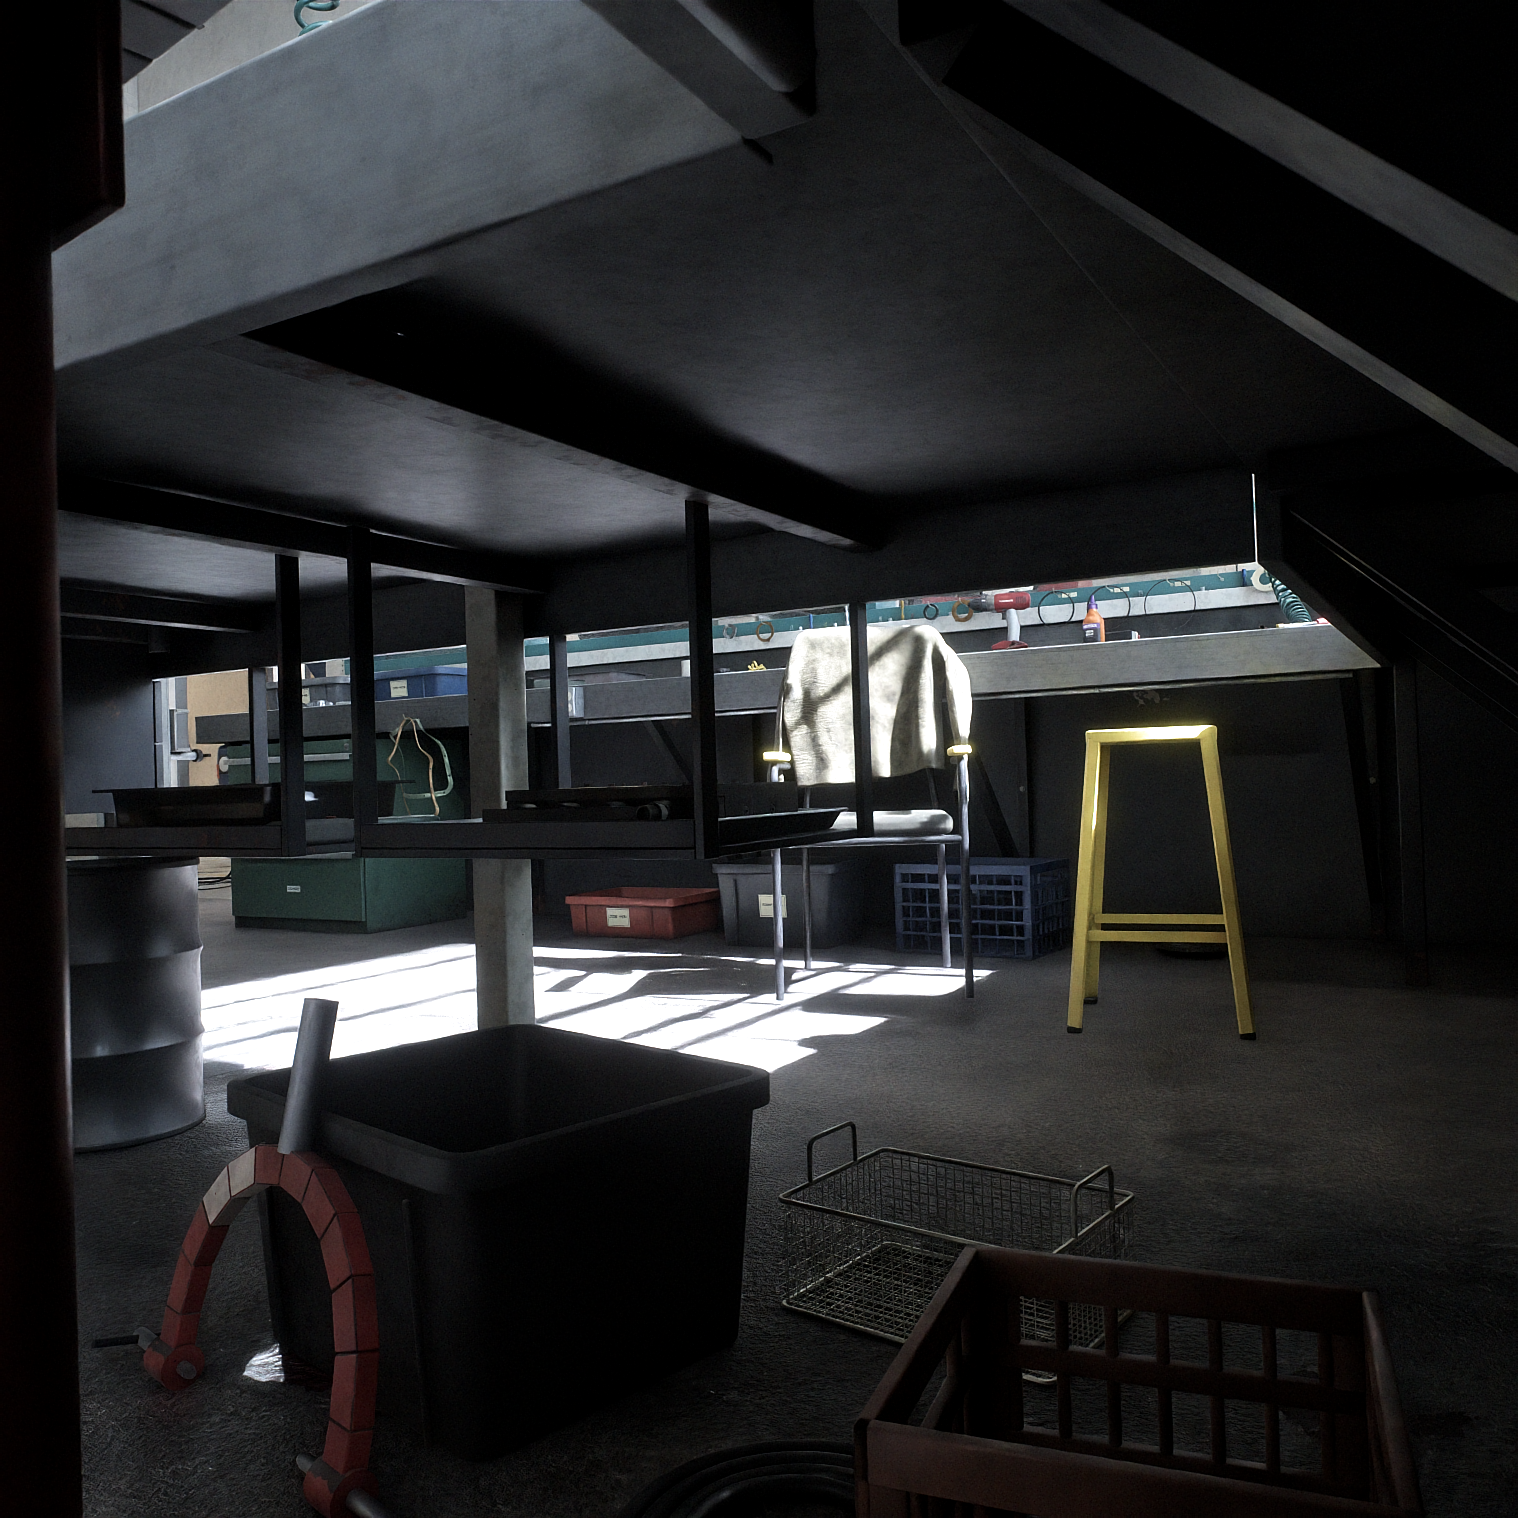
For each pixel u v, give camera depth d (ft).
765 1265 4.821
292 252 1.838
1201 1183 5.595
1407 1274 4.537
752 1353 4.087
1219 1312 2.537
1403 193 0.835
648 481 3.970
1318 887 13.065
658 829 4.340
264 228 1.868
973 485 4.869
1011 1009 9.787
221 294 1.918
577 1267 3.663
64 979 0.998
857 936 14.174
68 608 6.360
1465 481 4.515
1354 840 12.893
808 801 11.762
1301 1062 7.767
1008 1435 2.696
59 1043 0.985
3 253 0.959
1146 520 4.847
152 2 1.071
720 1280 4.092
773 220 2.489
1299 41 0.830
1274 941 12.986
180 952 6.986
